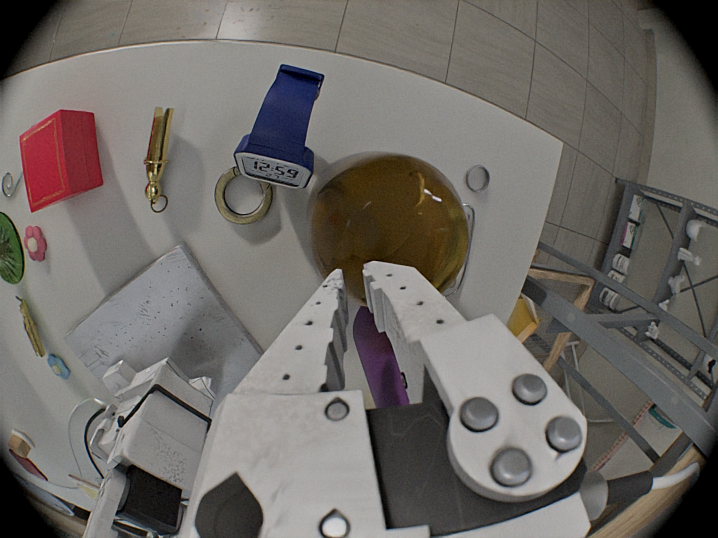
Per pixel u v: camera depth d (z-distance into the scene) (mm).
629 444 1135
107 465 92
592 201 1339
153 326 184
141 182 154
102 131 132
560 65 987
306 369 63
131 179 151
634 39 930
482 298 244
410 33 865
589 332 239
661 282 995
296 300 209
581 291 614
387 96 166
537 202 218
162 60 125
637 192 1258
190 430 143
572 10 850
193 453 129
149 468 98
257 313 207
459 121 180
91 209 149
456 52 920
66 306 168
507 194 209
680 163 983
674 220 1086
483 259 228
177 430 134
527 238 230
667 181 1114
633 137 1231
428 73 944
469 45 912
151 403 132
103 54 108
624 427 411
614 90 1078
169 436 124
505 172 201
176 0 626
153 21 639
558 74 1006
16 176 115
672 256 928
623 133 1204
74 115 103
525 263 240
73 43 542
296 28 793
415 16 836
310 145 170
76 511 1006
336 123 167
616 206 1405
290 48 142
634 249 1298
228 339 200
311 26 800
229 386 218
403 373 78
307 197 182
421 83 165
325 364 65
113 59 113
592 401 1585
